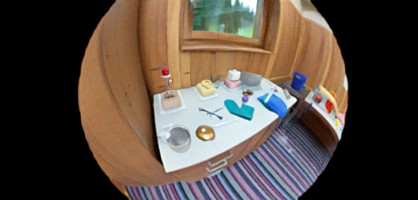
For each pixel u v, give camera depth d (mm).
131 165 281
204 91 609
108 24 79
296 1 674
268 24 953
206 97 635
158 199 492
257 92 765
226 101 626
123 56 220
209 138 334
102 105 126
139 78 425
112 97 146
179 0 384
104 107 131
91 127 110
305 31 1074
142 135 286
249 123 493
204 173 609
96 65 85
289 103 671
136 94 340
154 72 572
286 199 392
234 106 592
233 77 701
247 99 623
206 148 366
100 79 104
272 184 712
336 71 662
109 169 199
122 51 207
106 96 127
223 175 894
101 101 121
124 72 231
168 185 700
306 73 1381
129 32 247
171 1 367
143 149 259
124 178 310
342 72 465
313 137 1206
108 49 118
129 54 279
